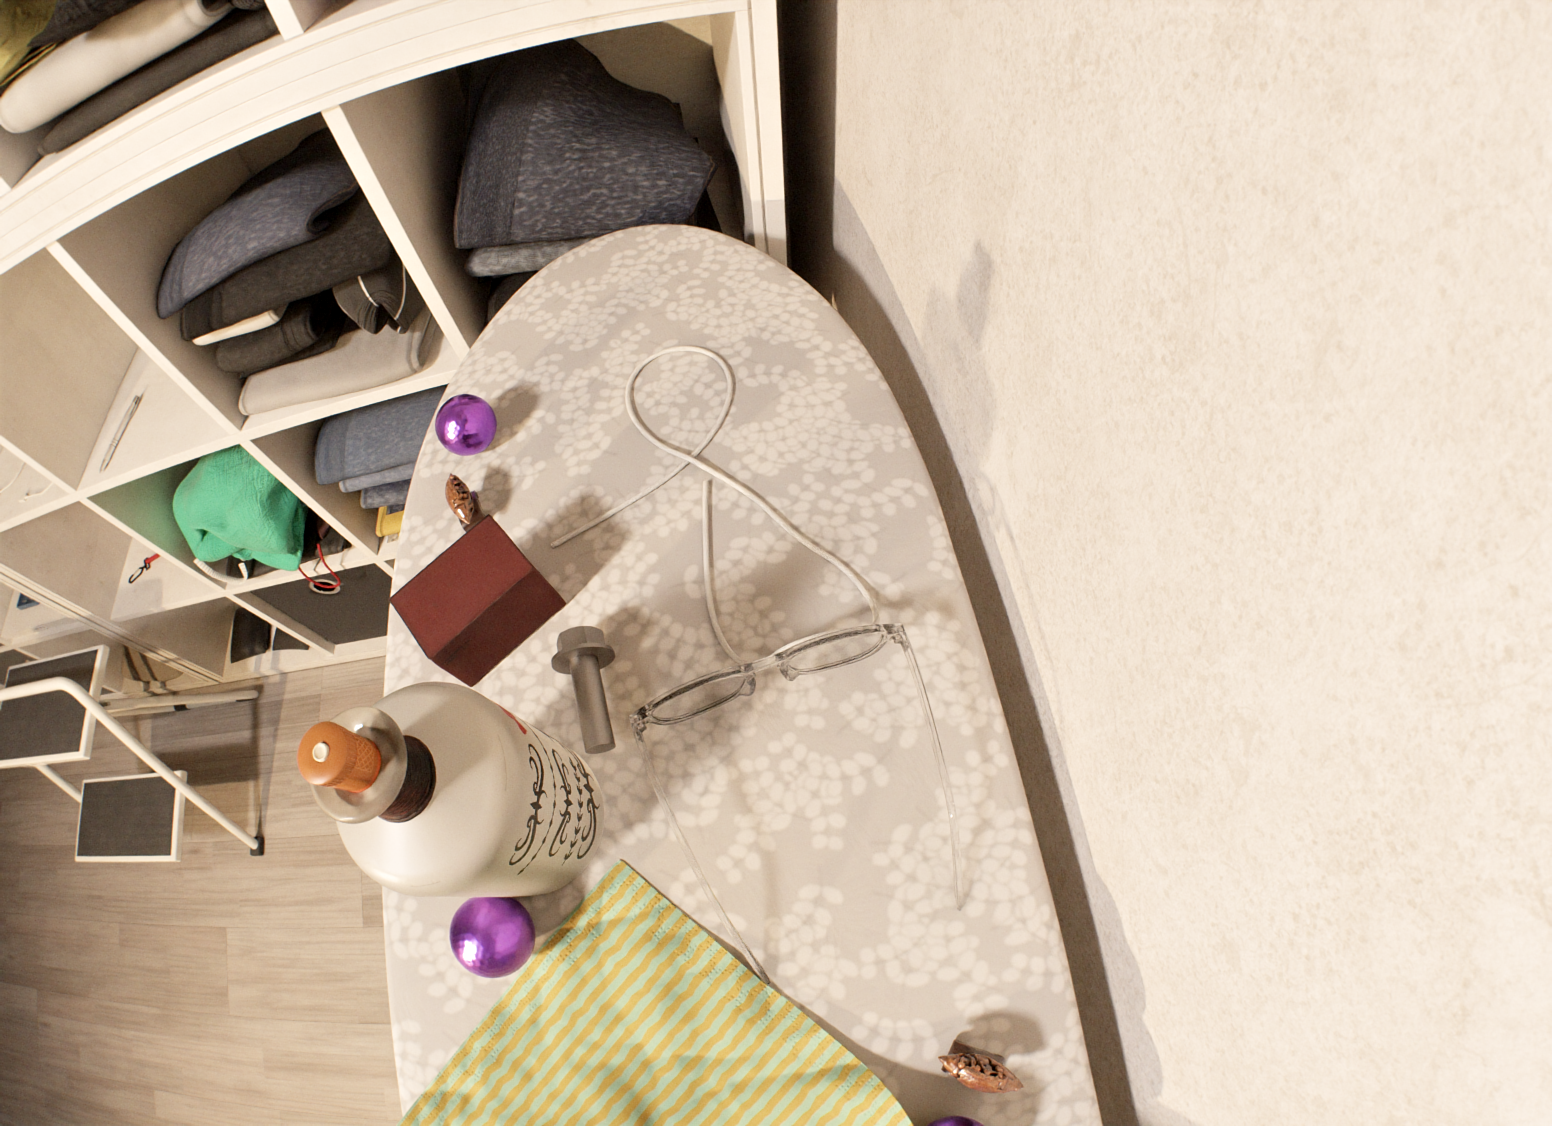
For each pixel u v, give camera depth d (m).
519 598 0.342
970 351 0.381
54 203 0.347
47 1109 0.804
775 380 0.449
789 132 0.839
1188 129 0.156
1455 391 0.099
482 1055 0.272
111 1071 0.879
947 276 0.389
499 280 0.681
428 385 0.700
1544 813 0.085
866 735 0.344
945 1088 0.265
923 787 0.331
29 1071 0.837
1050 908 0.301
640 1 0.387
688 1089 0.267
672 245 0.521
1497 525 0.094
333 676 1.304
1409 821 0.122
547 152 0.559
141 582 0.987
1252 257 0.149
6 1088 0.803
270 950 1.042
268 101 0.366
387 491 0.908
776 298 0.485
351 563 0.990
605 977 0.291
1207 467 0.192
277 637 1.267
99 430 0.703
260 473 0.823
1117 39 0.171
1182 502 0.209
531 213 0.571
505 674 0.363
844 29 0.465
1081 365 0.259
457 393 0.457
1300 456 0.150
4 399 0.529
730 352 0.463
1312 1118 0.147
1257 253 0.147
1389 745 0.129
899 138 0.410
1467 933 0.102
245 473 0.817
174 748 1.226
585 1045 0.276
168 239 0.535
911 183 0.411
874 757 0.338
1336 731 0.148
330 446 0.812
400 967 0.291
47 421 0.604
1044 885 0.306
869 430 0.428
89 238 0.420
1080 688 0.314
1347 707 0.144
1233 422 0.175
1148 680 0.249
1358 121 0.101
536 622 0.368
